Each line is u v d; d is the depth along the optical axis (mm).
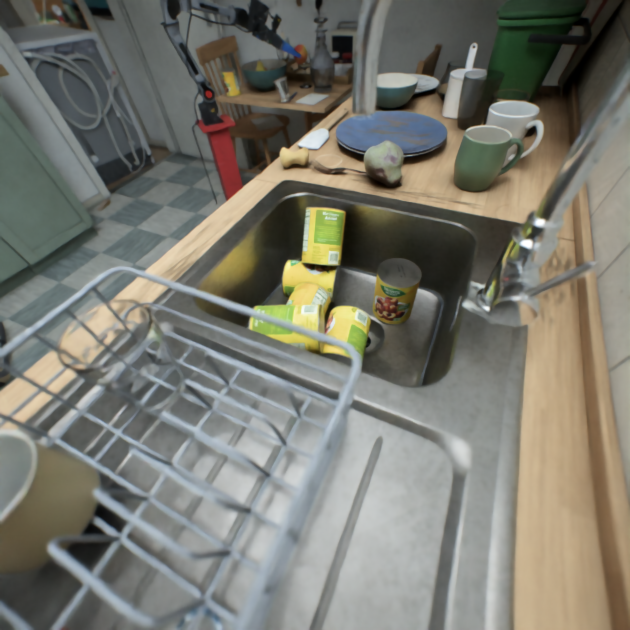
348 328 506
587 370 335
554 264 455
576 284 427
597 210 474
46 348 1556
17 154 1652
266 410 339
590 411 308
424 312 612
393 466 296
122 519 280
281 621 232
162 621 173
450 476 288
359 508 274
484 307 399
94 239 2145
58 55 2097
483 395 330
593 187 519
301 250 712
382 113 813
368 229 614
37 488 212
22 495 200
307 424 327
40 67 2073
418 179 634
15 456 254
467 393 332
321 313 478
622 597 219
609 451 271
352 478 291
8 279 1812
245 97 1603
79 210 1974
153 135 3076
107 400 356
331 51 1867
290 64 1778
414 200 584
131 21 2282
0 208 1653
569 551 247
